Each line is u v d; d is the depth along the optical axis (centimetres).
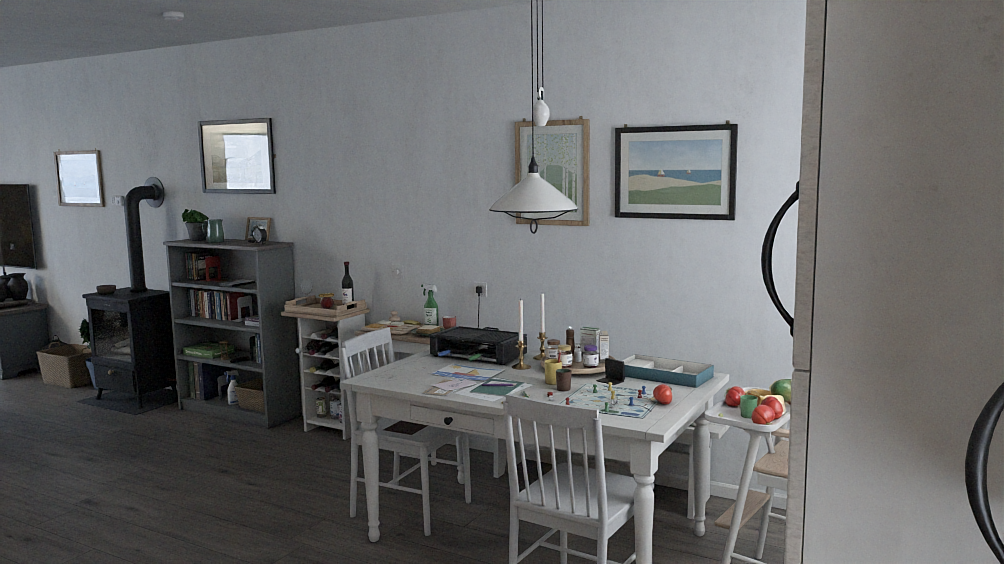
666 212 404.9
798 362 88.4
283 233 539.6
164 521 392.5
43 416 558.8
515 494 302.4
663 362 368.9
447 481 435.9
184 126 573.1
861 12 80.5
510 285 457.4
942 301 80.5
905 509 84.9
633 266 418.8
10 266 697.6
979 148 77.1
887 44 79.7
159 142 588.7
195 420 545.2
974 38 76.1
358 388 351.8
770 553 352.2
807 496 89.8
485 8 440.8
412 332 454.6
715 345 403.0
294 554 357.7
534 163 343.1
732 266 393.3
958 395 80.9
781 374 388.8
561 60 422.8
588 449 304.8
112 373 579.5
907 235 81.2
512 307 458.8
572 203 341.2
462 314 476.6
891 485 85.3
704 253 399.3
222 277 571.8
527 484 299.2
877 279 83.2
